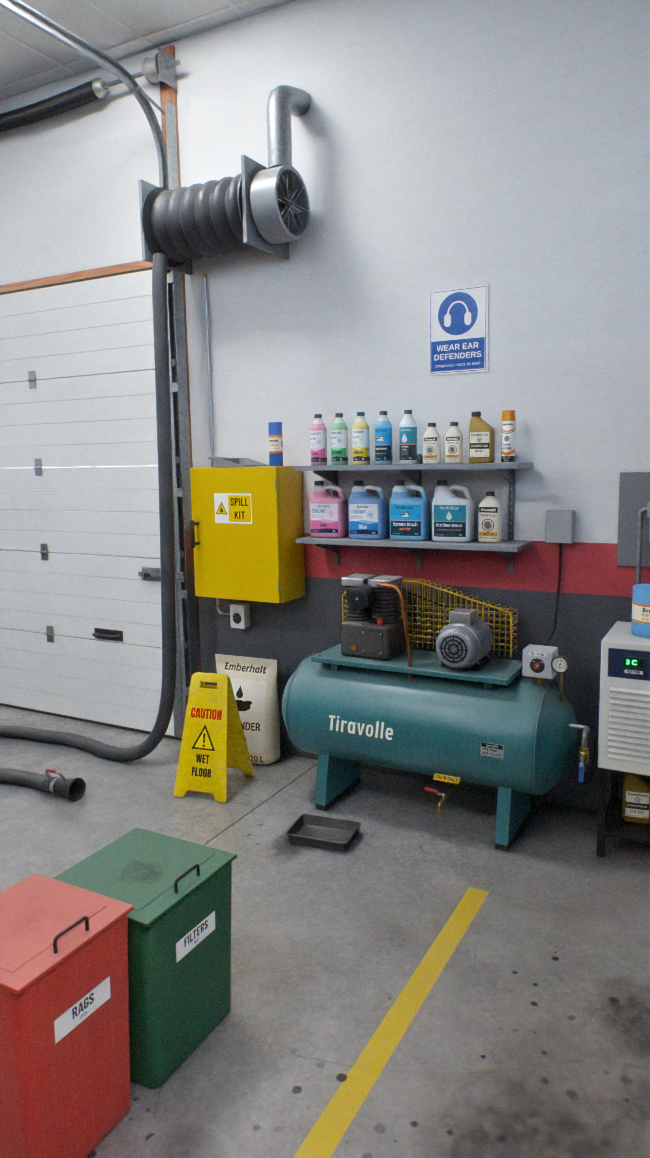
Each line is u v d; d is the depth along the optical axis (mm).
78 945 1858
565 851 3396
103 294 4647
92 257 4773
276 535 4088
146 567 4762
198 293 4442
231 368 4403
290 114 3810
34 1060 1766
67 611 5143
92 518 4928
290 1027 2375
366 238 3922
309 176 4024
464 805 3860
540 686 3384
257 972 2633
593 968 2621
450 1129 2005
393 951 2731
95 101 4606
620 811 3511
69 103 4549
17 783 4184
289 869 3290
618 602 3578
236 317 4343
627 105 3295
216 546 4282
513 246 3590
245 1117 2053
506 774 3325
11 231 5062
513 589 3803
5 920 1962
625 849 3403
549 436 3626
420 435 3924
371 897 3069
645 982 2547
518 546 3511
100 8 3973
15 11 3445
